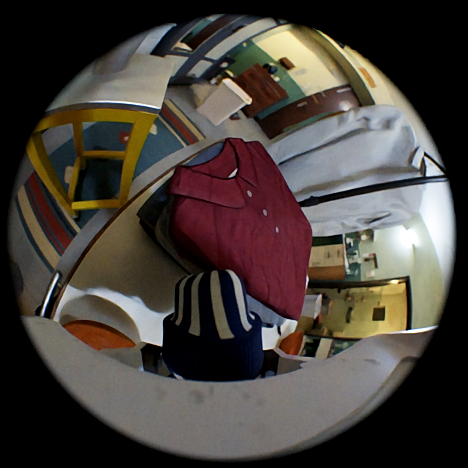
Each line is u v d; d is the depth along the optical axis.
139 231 0.157
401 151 0.151
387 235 1.494
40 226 0.264
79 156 0.340
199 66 0.722
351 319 2.651
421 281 0.573
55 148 0.256
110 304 0.116
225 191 0.155
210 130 1.277
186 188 0.122
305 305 1.652
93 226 0.558
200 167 0.146
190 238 0.107
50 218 0.327
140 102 0.124
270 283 0.165
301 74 0.991
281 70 1.070
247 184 0.198
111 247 0.129
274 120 1.978
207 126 1.252
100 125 0.499
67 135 0.305
